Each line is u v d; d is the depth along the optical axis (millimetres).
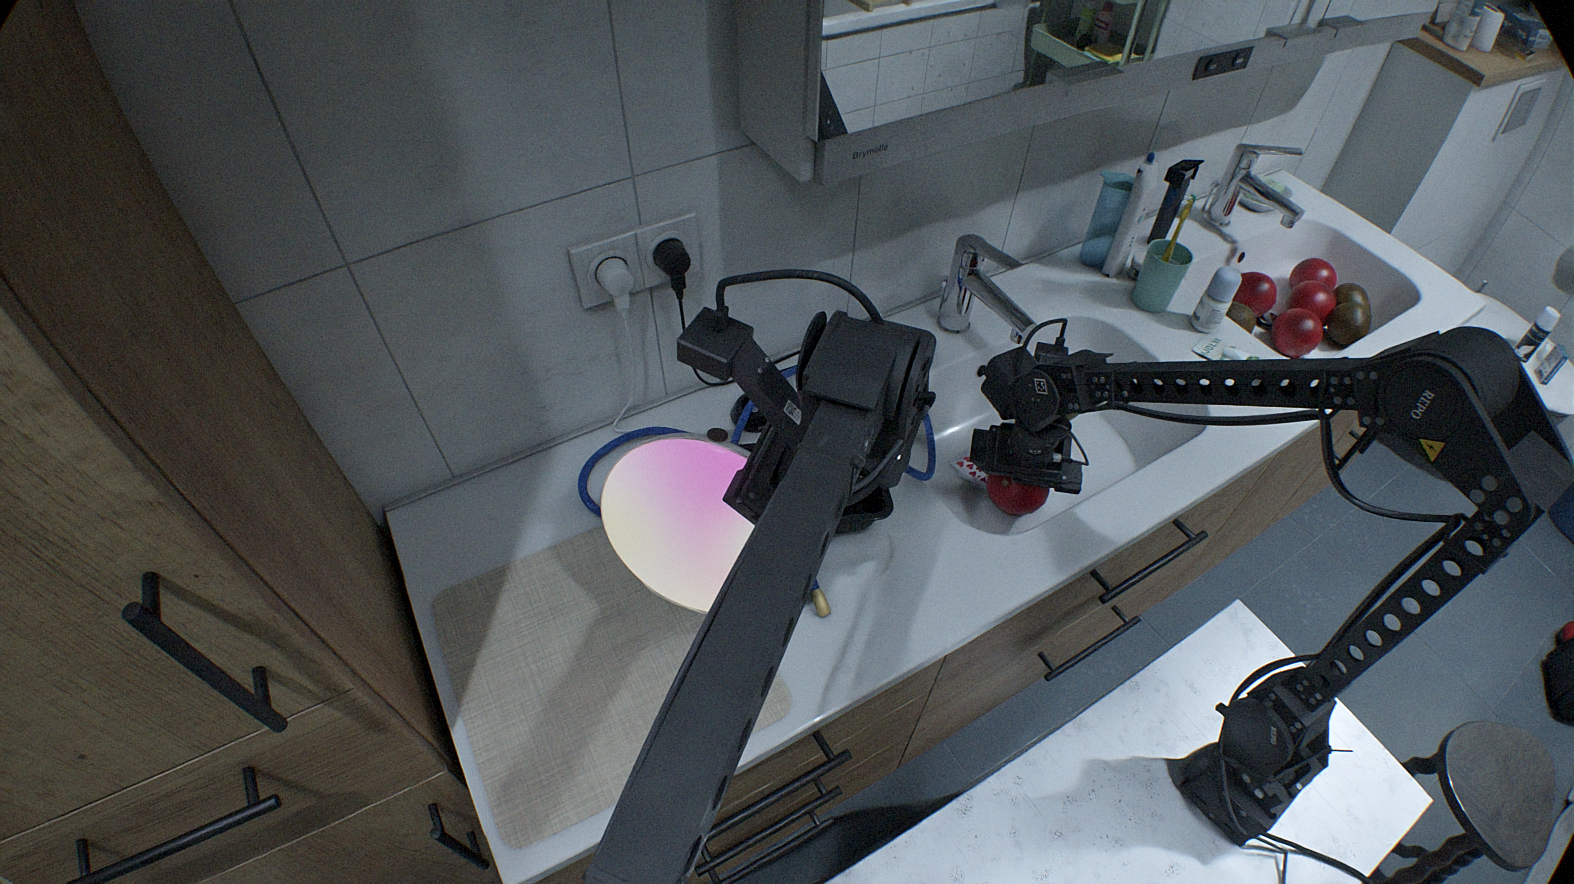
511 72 657
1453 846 1065
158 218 527
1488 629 1728
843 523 855
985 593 857
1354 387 504
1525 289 2013
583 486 942
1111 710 866
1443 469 453
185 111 538
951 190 1056
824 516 390
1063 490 978
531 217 767
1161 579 1271
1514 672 1646
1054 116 839
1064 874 751
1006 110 796
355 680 581
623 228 832
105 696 444
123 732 473
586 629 824
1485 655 1682
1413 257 1307
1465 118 1369
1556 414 1656
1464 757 1089
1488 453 421
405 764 691
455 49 618
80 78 432
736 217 901
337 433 823
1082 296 1205
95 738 462
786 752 828
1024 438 899
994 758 1570
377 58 591
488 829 691
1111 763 826
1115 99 870
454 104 650
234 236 625
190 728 506
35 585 365
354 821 718
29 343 290
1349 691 1642
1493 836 999
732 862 1104
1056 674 1126
